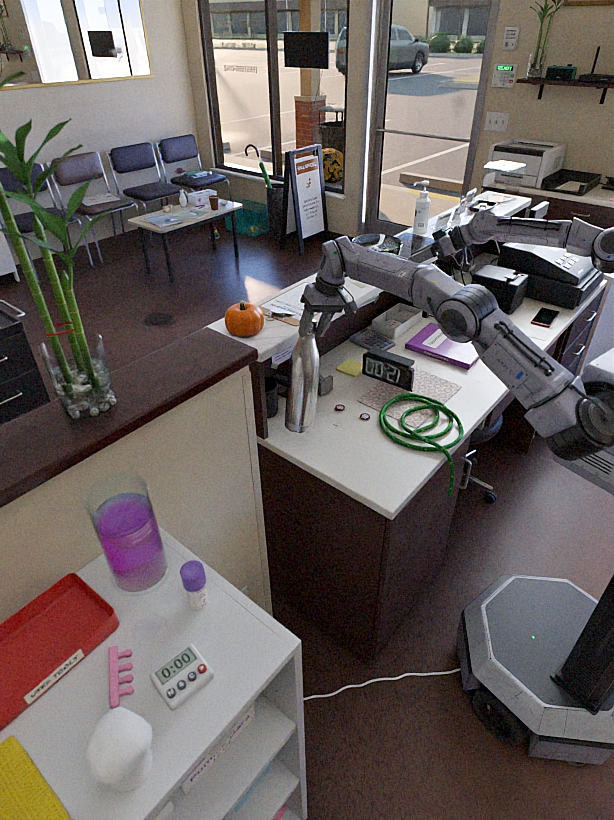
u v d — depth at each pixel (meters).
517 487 2.375
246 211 5.437
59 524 0.875
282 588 1.869
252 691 0.774
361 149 4.350
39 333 3.583
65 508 0.873
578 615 1.592
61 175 4.464
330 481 1.367
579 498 2.318
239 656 0.816
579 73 3.180
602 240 1.267
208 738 0.723
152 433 0.961
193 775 0.891
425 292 1.007
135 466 0.959
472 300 0.947
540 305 2.168
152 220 4.092
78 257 4.736
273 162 5.059
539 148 3.369
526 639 1.532
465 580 1.983
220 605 0.888
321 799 1.429
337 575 1.572
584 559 2.056
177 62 5.044
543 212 2.318
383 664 1.727
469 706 1.620
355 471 1.378
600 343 2.769
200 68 5.071
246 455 1.218
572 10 3.063
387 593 1.496
